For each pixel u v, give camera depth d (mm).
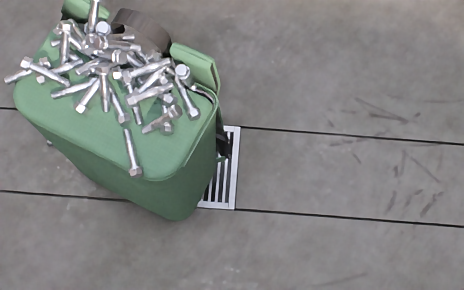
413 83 1425
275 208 1330
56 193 1320
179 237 1304
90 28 844
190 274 1283
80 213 1310
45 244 1289
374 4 1479
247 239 1308
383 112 1402
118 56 819
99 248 1291
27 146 1346
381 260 1307
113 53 822
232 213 1323
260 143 1370
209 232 1309
